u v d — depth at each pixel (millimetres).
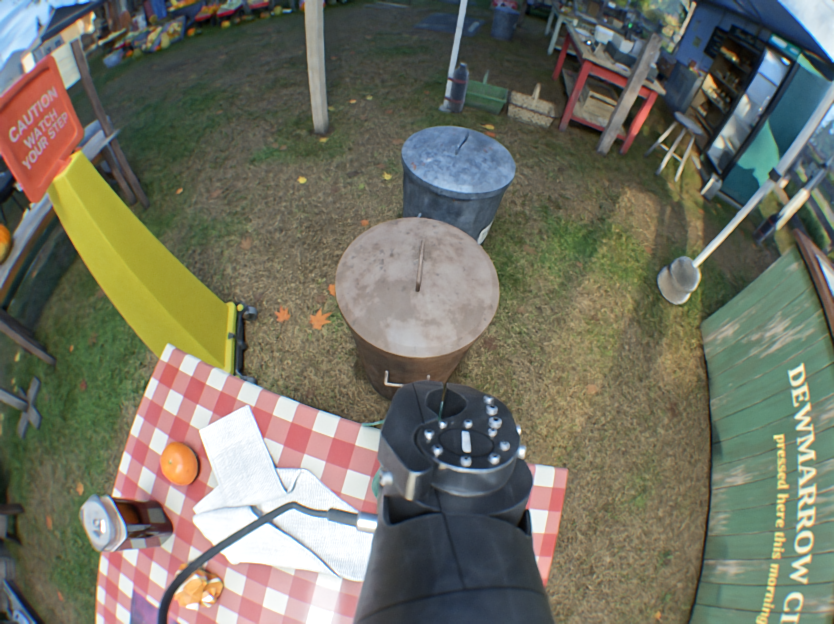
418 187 1093
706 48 3125
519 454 136
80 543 565
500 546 84
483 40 3786
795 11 646
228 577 239
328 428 361
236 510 266
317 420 363
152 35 3377
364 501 323
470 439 135
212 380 362
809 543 410
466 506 107
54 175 330
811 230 3108
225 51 3161
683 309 1711
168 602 53
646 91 1997
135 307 703
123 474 262
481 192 1040
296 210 1690
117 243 551
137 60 3442
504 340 1456
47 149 289
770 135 1854
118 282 613
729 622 526
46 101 240
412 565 76
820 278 750
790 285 956
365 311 756
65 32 3489
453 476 113
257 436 336
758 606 451
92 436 875
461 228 1203
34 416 748
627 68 1929
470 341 769
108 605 141
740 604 545
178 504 269
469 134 1173
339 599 255
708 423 1333
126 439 930
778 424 854
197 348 935
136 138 1993
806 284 851
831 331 670
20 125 186
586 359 1463
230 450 319
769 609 388
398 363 821
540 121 2464
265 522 116
